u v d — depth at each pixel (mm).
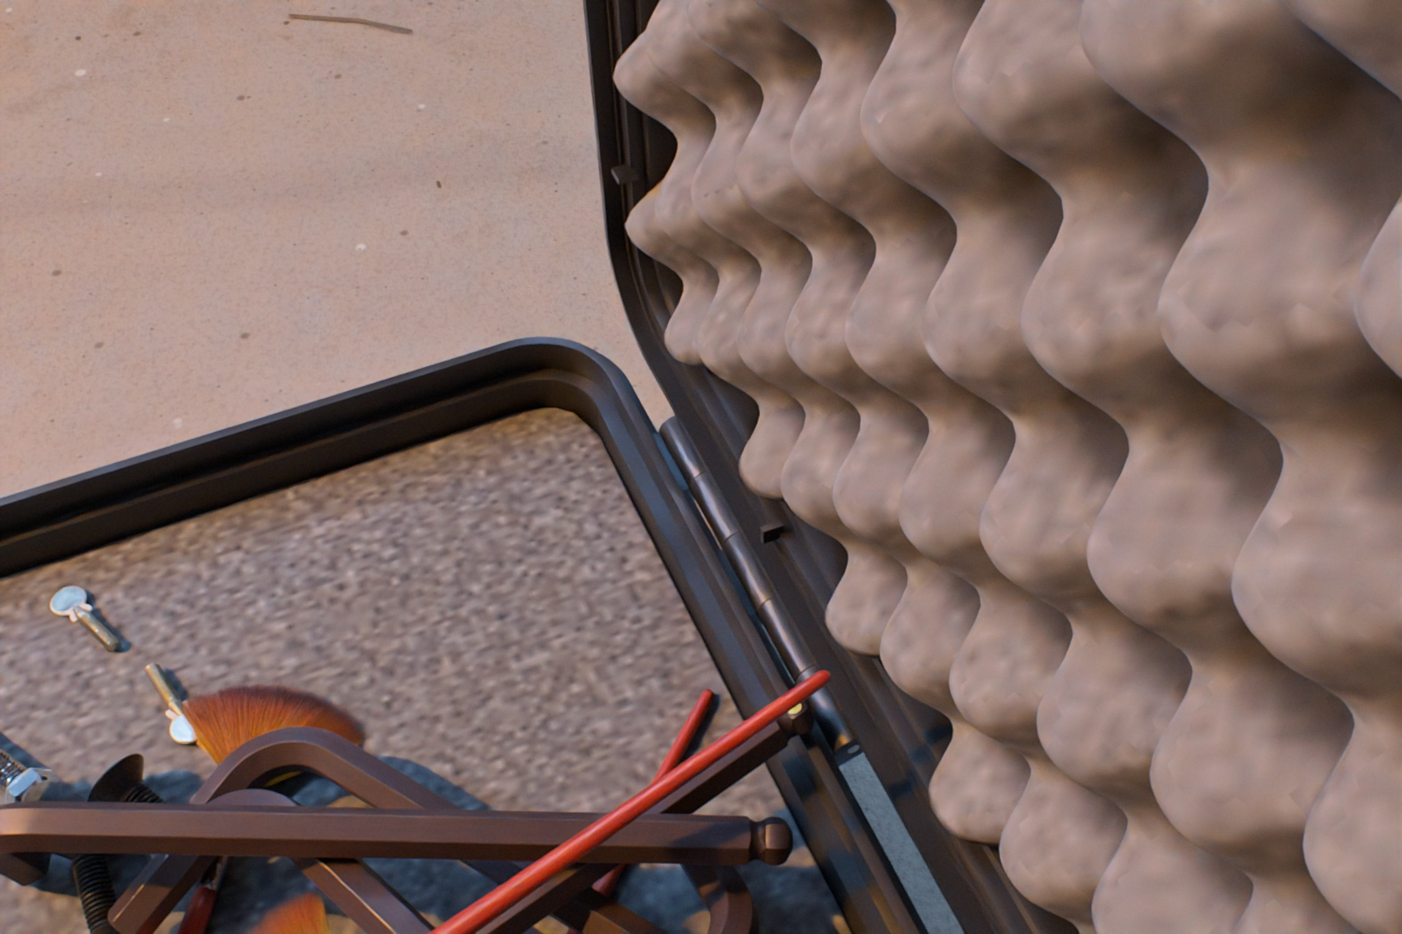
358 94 788
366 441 456
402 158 754
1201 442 219
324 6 840
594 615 422
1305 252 176
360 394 448
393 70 800
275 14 836
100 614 427
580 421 468
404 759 395
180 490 441
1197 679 230
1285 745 219
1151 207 213
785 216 320
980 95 213
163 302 692
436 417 460
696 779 356
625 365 660
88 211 734
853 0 278
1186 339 184
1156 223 212
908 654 329
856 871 360
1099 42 180
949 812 334
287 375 661
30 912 371
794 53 315
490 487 452
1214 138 183
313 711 401
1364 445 184
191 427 643
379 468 458
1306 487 188
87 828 333
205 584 432
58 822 334
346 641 419
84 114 783
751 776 389
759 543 405
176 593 431
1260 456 213
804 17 282
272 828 336
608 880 367
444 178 743
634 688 407
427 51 810
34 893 374
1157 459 222
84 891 365
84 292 698
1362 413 183
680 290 448
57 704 408
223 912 370
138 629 423
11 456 635
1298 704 219
